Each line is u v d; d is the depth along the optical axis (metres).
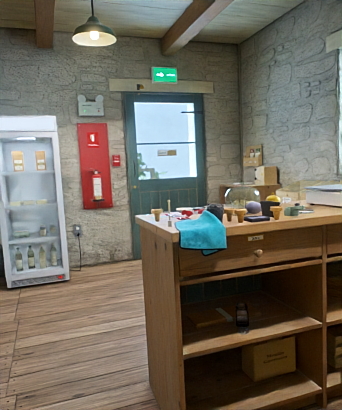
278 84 4.227
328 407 1.758
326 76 3.535
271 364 1.840
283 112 4.191
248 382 1.815
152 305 1.782
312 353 1.784
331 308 1.863
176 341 1.464
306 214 1.676
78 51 4.305
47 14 3.288
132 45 4.506
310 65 3.707
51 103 4.259
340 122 3.450
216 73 4.909
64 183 4.393
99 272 4.261
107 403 1.867
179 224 1.533
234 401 1.675
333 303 1.925
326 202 1.890
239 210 1.506
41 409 1.844
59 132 4.311
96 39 3.160
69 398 1.924
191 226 1.467
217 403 1.667
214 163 5.023
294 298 1.881
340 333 2.252
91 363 2.261
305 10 3.718
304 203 2.110
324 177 3.677
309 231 1.622
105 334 2.651
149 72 4.601
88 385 2.032
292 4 3.809
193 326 1.731
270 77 4.377
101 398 1.909
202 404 1.665
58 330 2.755
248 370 1.864
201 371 1.931
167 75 4.623
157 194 4.790
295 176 4.095
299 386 1.763
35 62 4.165
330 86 3.485
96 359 2.307
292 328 1.661
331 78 3.476
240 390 1.754
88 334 2.662
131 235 4.726
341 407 1.752
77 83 4.337
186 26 3.818
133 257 4.750
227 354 2.091
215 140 4.996
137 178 4.671
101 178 4.499
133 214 4.698
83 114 4.292
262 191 4.262
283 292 1.967
